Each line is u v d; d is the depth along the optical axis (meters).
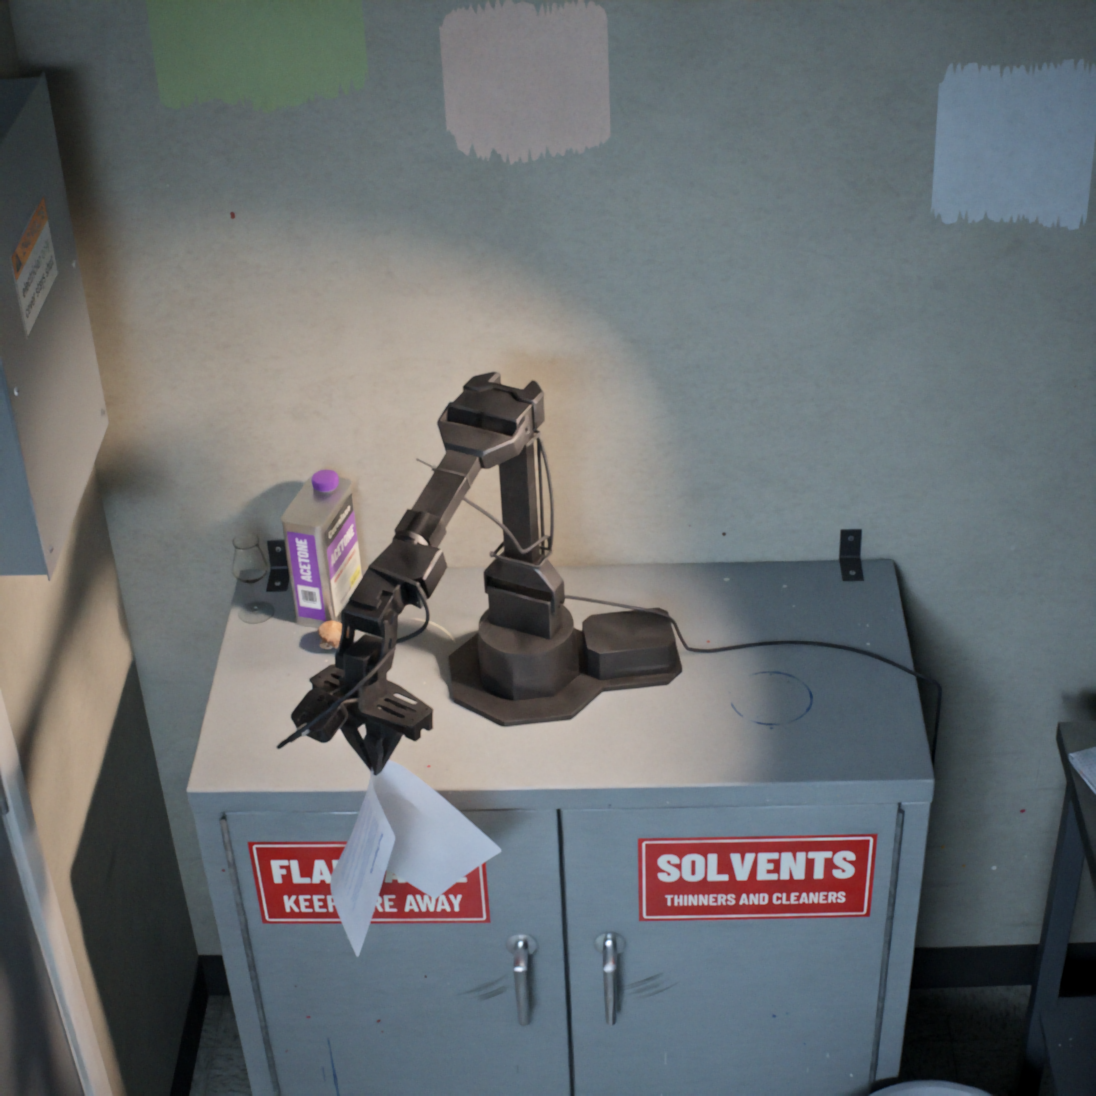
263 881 2.568
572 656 2.577
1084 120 2.399
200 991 3.318
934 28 2.339
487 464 2.298
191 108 2.435
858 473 2.717
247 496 2.775
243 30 2.372
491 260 2.546
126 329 2.623
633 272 2.549
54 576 2.544
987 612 2.849
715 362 2.623
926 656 2.900
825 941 2.600
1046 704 2.947
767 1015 2.689
